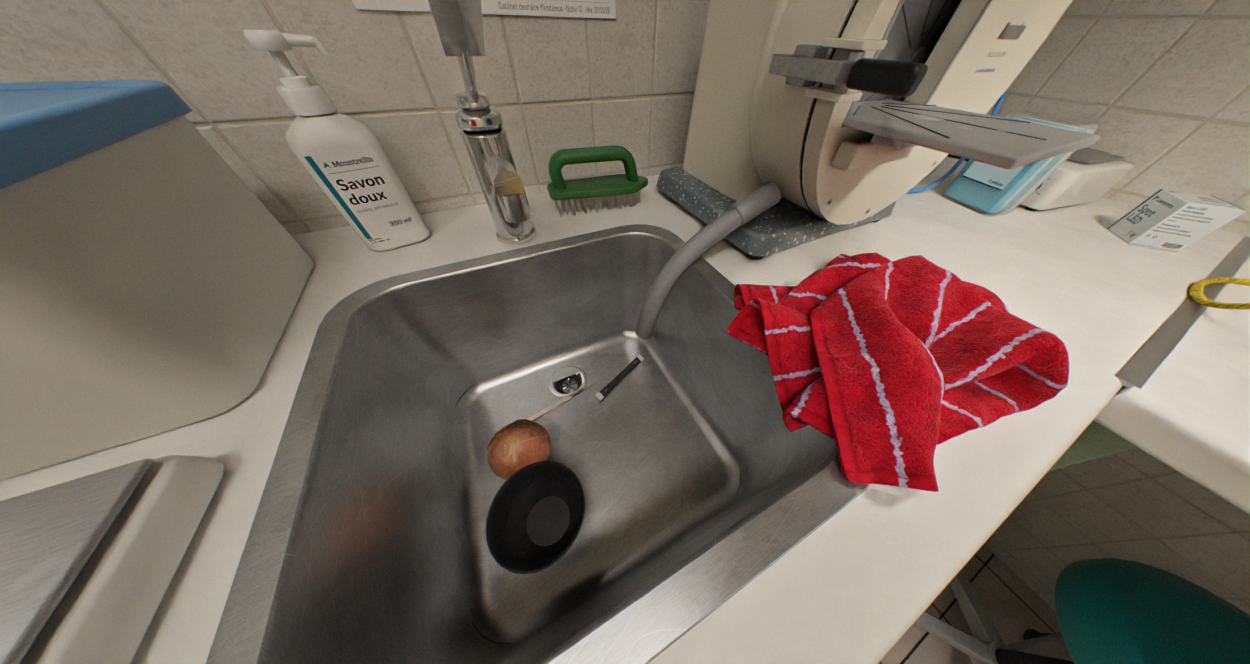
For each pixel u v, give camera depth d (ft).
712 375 1.254
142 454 0.634
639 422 1.388
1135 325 0.994
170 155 0.709
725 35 1.118
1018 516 2.647
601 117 1.502
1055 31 1.746
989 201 1.526
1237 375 0.855
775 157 0.996
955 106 0.980
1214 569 1.854
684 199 1.445
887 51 0.843
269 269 0.891
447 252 1.201
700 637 0.464
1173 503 1.909
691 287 1.210
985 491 0.622
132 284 0.564
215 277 0.723
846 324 0.799
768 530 0.559
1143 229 1.346
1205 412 0.767
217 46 0.892
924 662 2.406
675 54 1.462
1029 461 0.668
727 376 1.158
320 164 0.934
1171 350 0.916
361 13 0.969
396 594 0.692
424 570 0.807
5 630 0.371
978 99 1.013
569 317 1.493
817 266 1.194
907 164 1.090
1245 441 0.714
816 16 0.718
